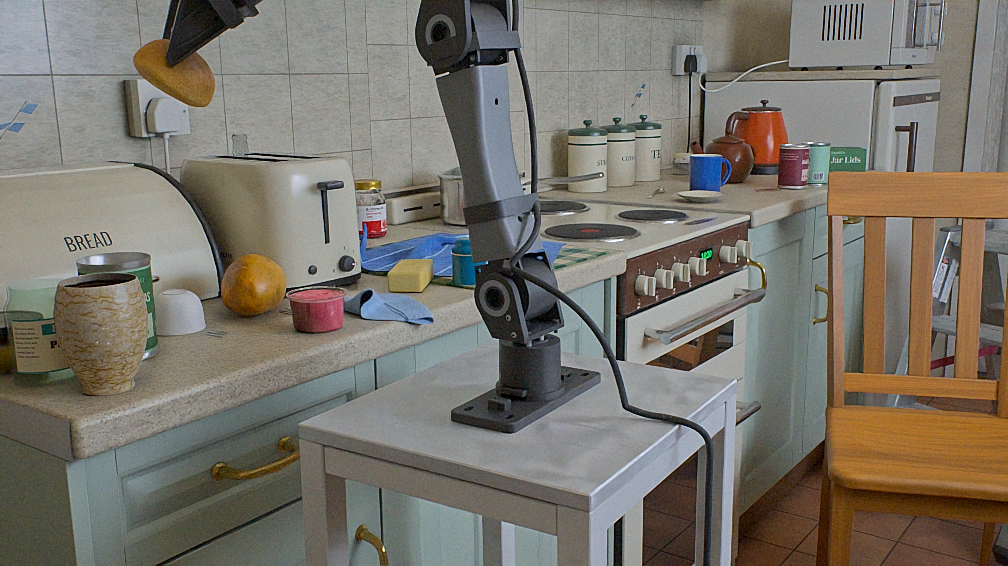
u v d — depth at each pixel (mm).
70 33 1461
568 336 1630
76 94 1479
